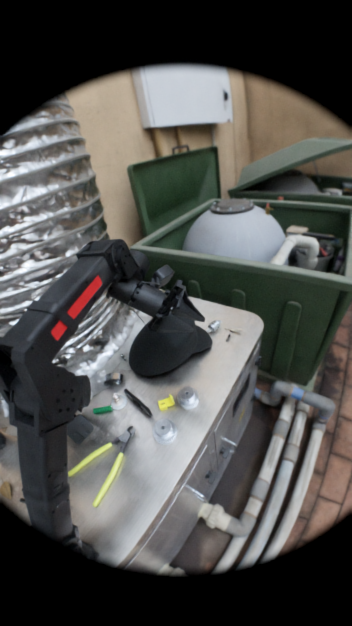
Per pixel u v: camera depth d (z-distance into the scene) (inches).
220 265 38.28
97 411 22.28
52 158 17.27
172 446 19.07
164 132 56.00
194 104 55.68
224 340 27.66
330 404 35.72
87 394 16.87
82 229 22.04
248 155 102.12
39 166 16.28
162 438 19.00
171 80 47.00
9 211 15.75
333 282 29.19
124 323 32.19
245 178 73.34
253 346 26.23
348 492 31.02
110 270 14.59
